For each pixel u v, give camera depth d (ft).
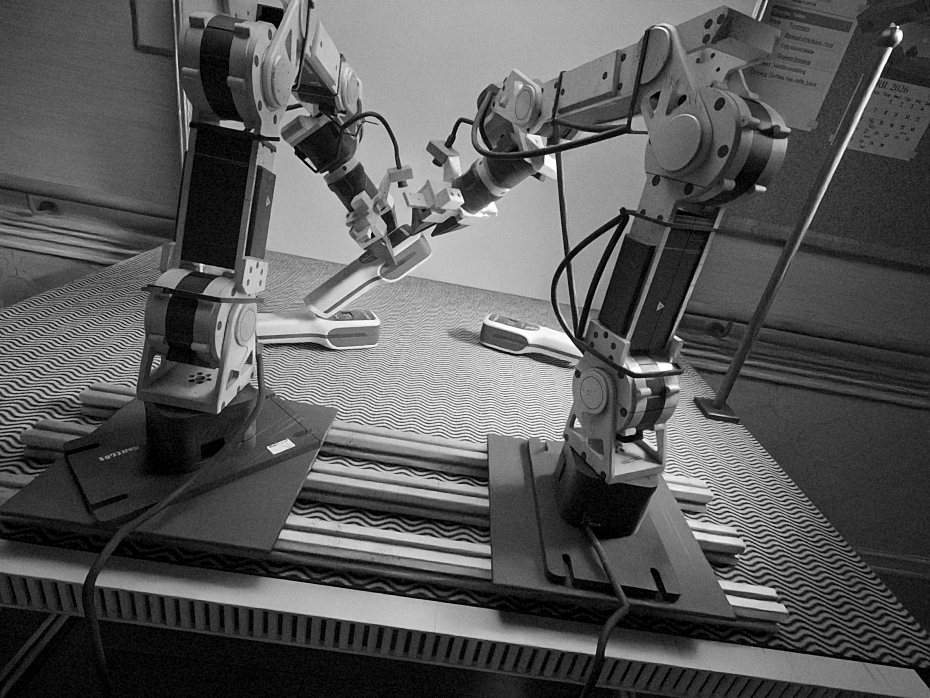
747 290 4.653
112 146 4.212
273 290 3.389
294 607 1.367
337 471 1.736
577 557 1.507
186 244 1.485
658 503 1.867
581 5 3.411
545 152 1.499
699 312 4.469
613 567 1.497
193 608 1.374
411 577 1.487
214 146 1.456
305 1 1.511
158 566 1.404
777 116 1.220
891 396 5.074
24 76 4.000
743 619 1.547
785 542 1.978
